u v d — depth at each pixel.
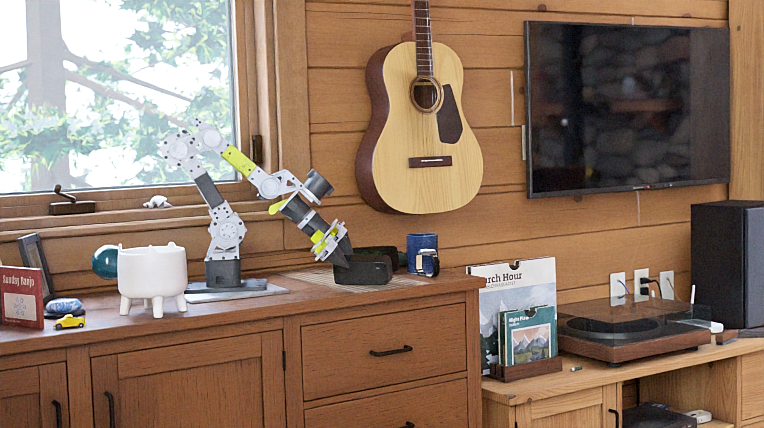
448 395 2.650
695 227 3.623
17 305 2.169
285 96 2.868
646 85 3.541
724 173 3.785
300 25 2.882
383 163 2.882
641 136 3.541
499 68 3.303
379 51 2.960
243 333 2.326
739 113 3.833
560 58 3.322
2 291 2.193
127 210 2.696
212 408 2.303
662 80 3.582
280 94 2.859
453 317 2.645
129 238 2.650
